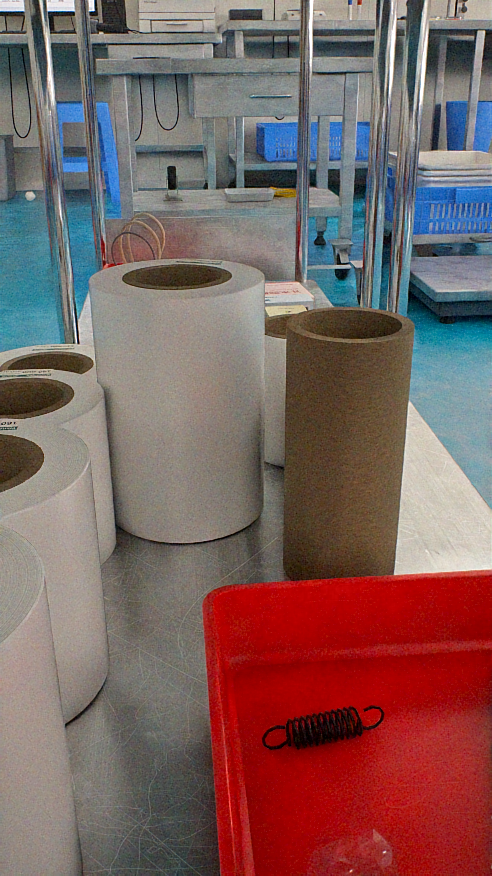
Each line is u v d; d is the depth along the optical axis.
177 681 0.550
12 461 0.529
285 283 1.497
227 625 0.551
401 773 0.472
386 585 0.555
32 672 0.330
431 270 2.173
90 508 0.500
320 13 3.975
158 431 0.667
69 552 0.479
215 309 0.631
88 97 1.426
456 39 4.386
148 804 0.458
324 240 2.987
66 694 0.506
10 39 3.622
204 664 0.566
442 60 4.323
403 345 0.567
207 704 0.530
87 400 0.645
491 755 0.484
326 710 0.496
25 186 4.490
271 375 0.813
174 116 4.417
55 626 0.483
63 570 0.477
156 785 0.470
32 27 0.874
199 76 2.321
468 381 1.653
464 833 0.434
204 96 2.345
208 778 0.474
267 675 0.549
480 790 0.460
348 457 0.587
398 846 0.427
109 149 3.944
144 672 0.559
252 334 0.668
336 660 0.563
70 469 0.487
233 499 0.710
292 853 0.424
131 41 3.669
